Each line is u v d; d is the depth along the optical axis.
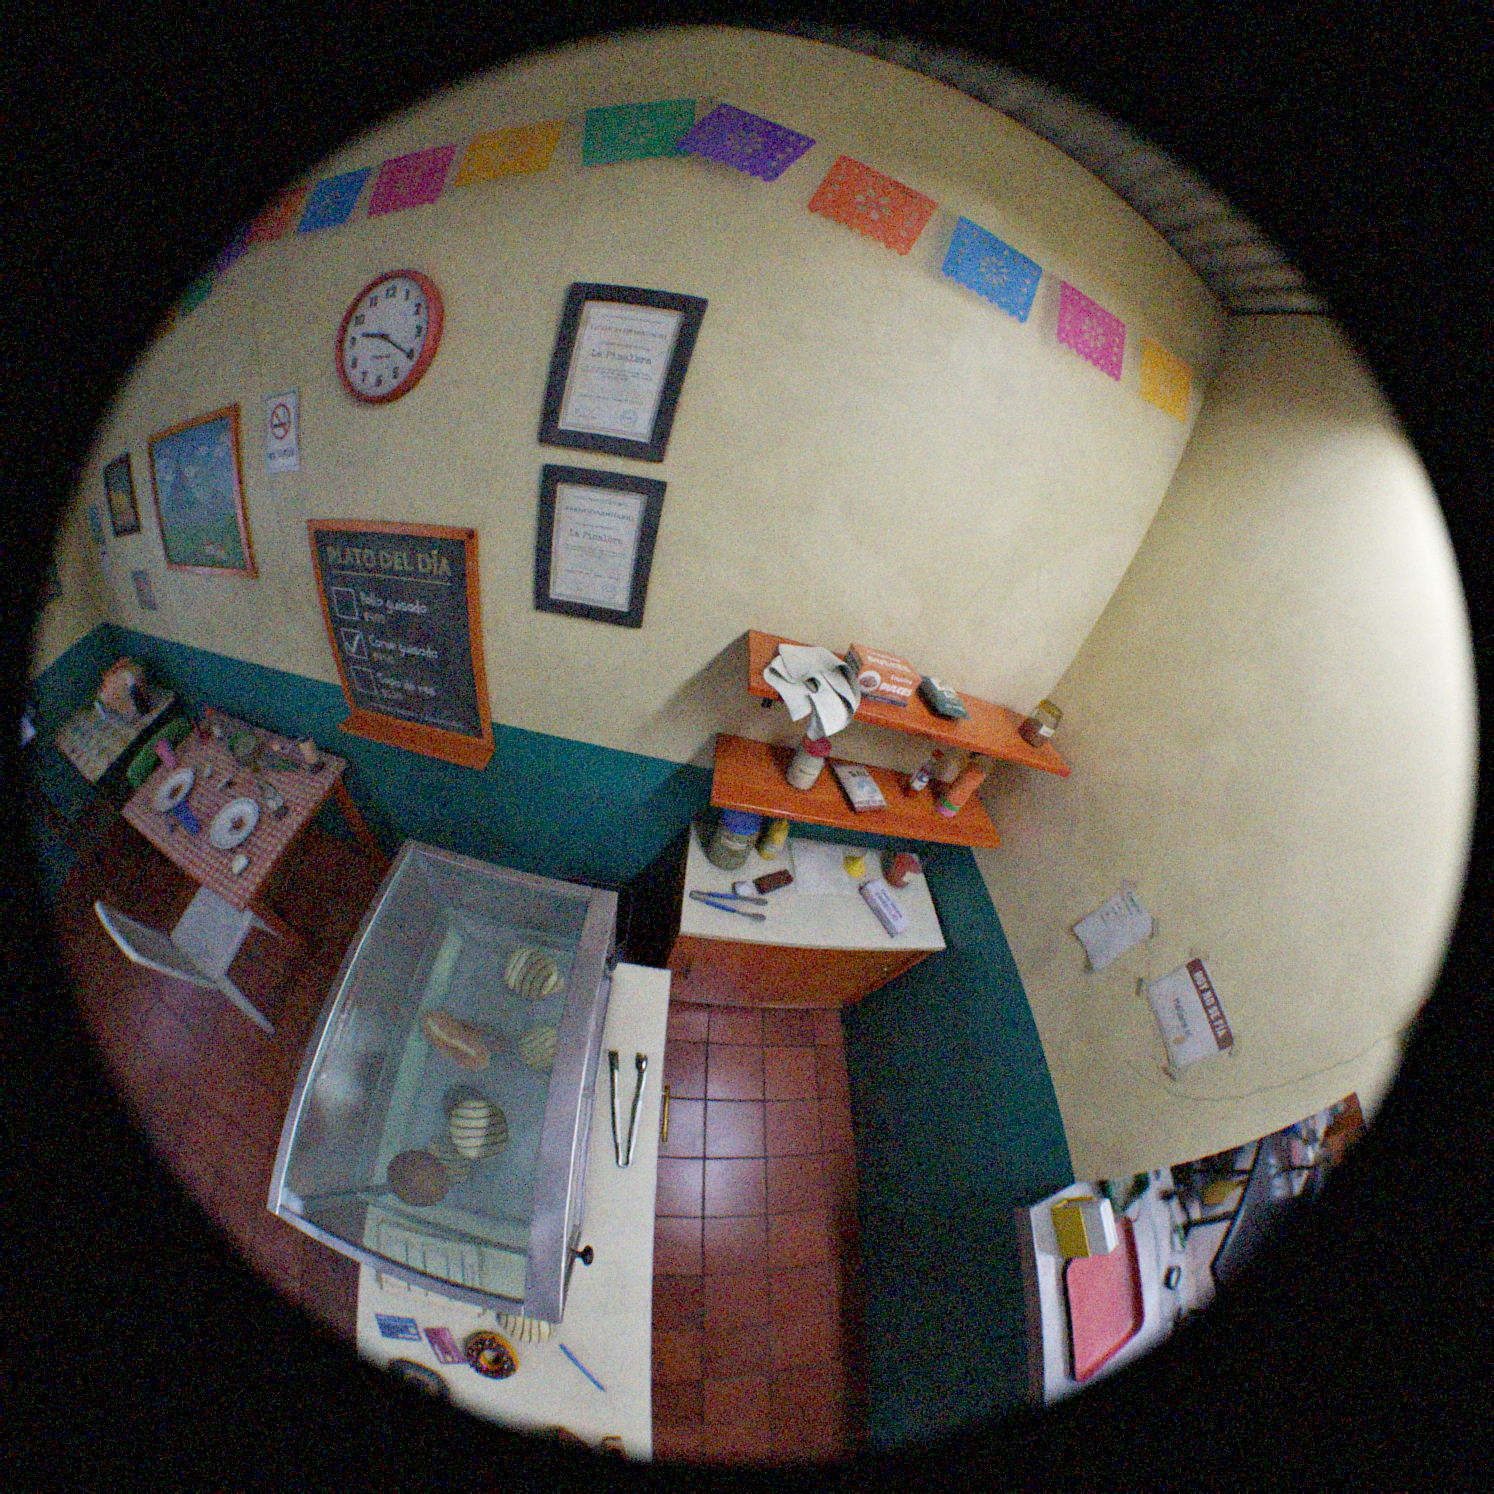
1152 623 0.682
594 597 0.844
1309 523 0.255
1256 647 0.419
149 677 0.756
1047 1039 0.709
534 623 0.879
